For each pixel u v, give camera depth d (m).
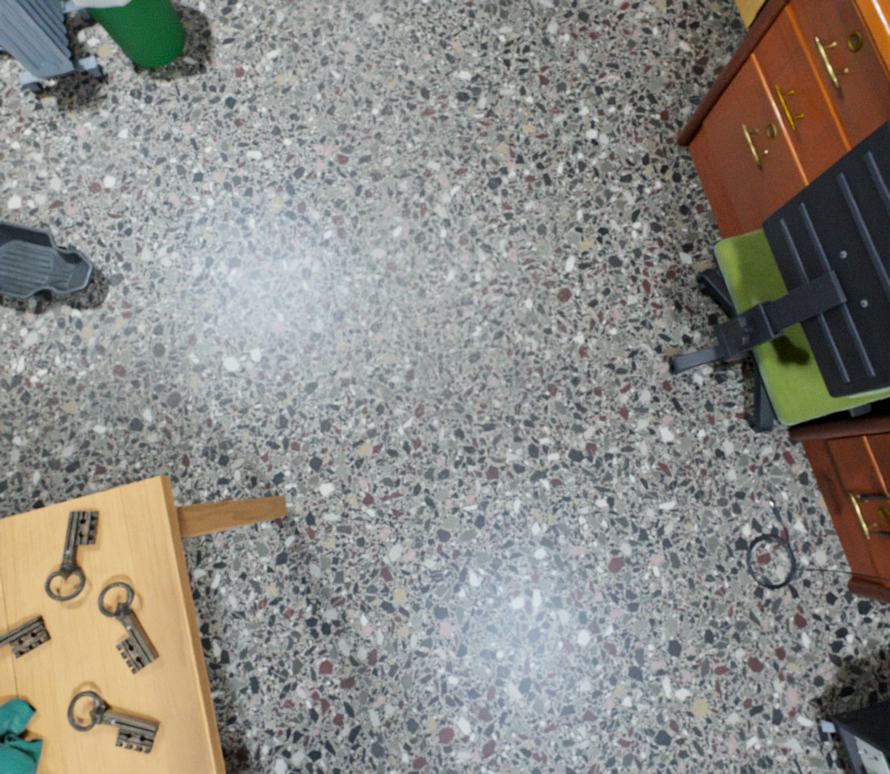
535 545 1.586
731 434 1.643
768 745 1.499
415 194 1.771
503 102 1.828
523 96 1.832
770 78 1.366
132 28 1.674
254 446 1.631
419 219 1.756
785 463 1.629
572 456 1.630
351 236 1.745
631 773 1.486
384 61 1.852
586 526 1.596
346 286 1.717
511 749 1.495
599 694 1.519
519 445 1.635
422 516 1.599
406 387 1.663
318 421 1.645
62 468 1.618
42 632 0.799
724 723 1.508
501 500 1.607
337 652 1.535
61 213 1.754
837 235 0.948
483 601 1.559
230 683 1.520
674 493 1.613
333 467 1.622
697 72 1.850
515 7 1.890
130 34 1.694
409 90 1.834
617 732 1.503
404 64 1.851
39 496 1.604
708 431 1.644
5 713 0.770
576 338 1.691
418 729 1.502
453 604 1.558
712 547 1.587
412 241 1.743
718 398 1.661
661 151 1.800
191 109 1.819
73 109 1.817
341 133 1.806
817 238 0.991
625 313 1.706
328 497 1.607
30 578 0.821
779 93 1.308
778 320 1.137
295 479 1.615
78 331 1.689
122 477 1.614
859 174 0.875
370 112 1.820
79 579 0.821
